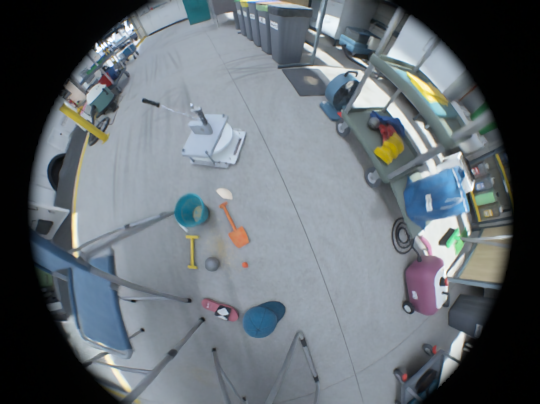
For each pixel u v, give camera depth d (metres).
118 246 0.691
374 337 0.590
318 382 0.516
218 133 0.682
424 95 0.249
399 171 0.494
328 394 0.499
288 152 0.808
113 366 0.187
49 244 0.098
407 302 0.583
